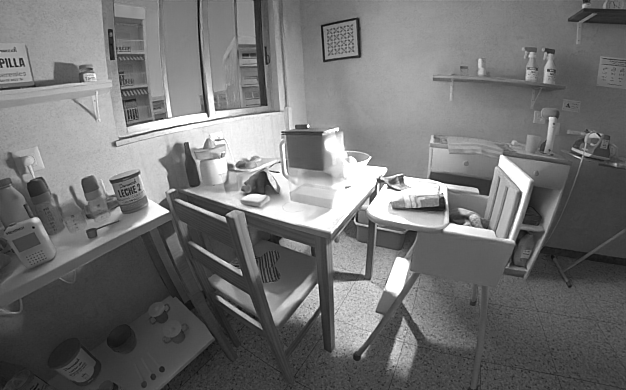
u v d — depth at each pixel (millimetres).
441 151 1120
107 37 576
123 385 465
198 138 1064
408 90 1441
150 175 855
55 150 479
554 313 765
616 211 834
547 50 780
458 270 563
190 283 622
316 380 742
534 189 1136
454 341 820
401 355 814
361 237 1704
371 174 1002
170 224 553
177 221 611
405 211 670
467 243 526
